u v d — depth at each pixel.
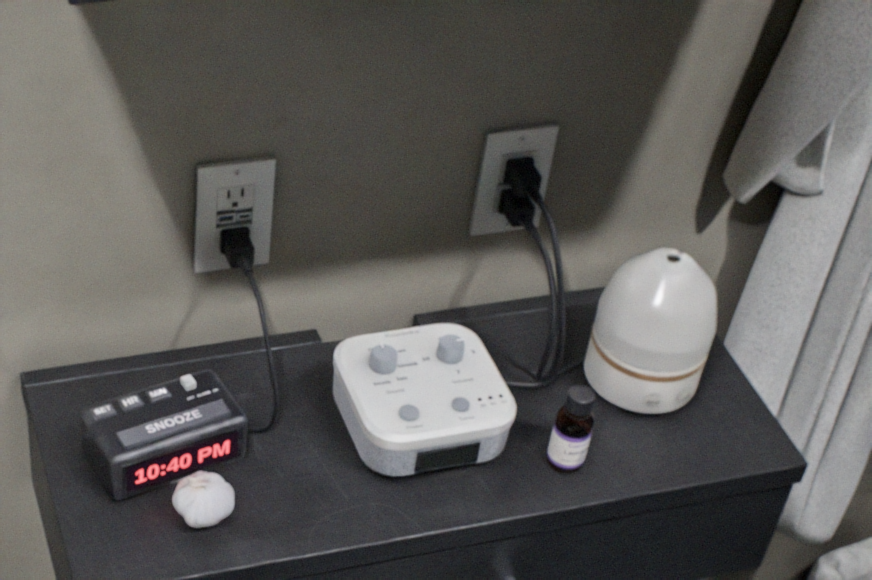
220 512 1.328
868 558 2.009
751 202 1.580
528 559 1.423
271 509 1.368
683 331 1.399
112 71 1.283
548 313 1.572
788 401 1.690
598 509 1.395
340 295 1.522
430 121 1.404
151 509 1.363
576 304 1.585
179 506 1.335
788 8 1.418
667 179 1.528
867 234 1.505
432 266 1.527
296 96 1.348
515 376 1.503
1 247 1.377
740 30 1.422
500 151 1.441
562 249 1.557
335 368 1.429
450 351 1.413
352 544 1.343
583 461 1.412
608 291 1.437
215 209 1.403
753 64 1.454
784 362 1.601
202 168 1.368
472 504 1.382
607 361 1.449
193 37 1.281
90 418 1.361
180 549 1.332
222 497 1.328
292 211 1.435
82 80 1.282
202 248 1.430
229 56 1.302
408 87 1.372
